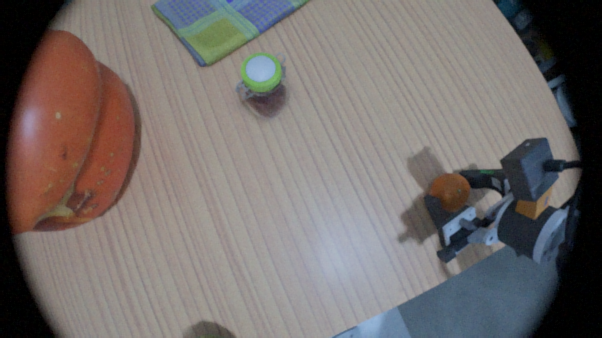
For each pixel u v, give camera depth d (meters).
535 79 0.379
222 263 0.326
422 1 0.403
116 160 0.270
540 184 0.181
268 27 0.380
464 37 0.391
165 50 0.383
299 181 0.346
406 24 0.393
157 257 0.327
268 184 0.345
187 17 0.378
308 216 0.337
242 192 0.343
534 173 0.180
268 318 0.314
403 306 1.041
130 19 0.396
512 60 0.385
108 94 0.256
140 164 0.349
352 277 0.323
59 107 0.183
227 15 0.382
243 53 0.381
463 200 0.306
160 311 0.314
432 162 0.351
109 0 0.406
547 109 0.369
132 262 0.325
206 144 0.355
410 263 0.326
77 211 0.254
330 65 0.378
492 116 0.365
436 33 0.391
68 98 0.190
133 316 0.312
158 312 0.313
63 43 0.194
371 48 0.384
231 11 0.386
